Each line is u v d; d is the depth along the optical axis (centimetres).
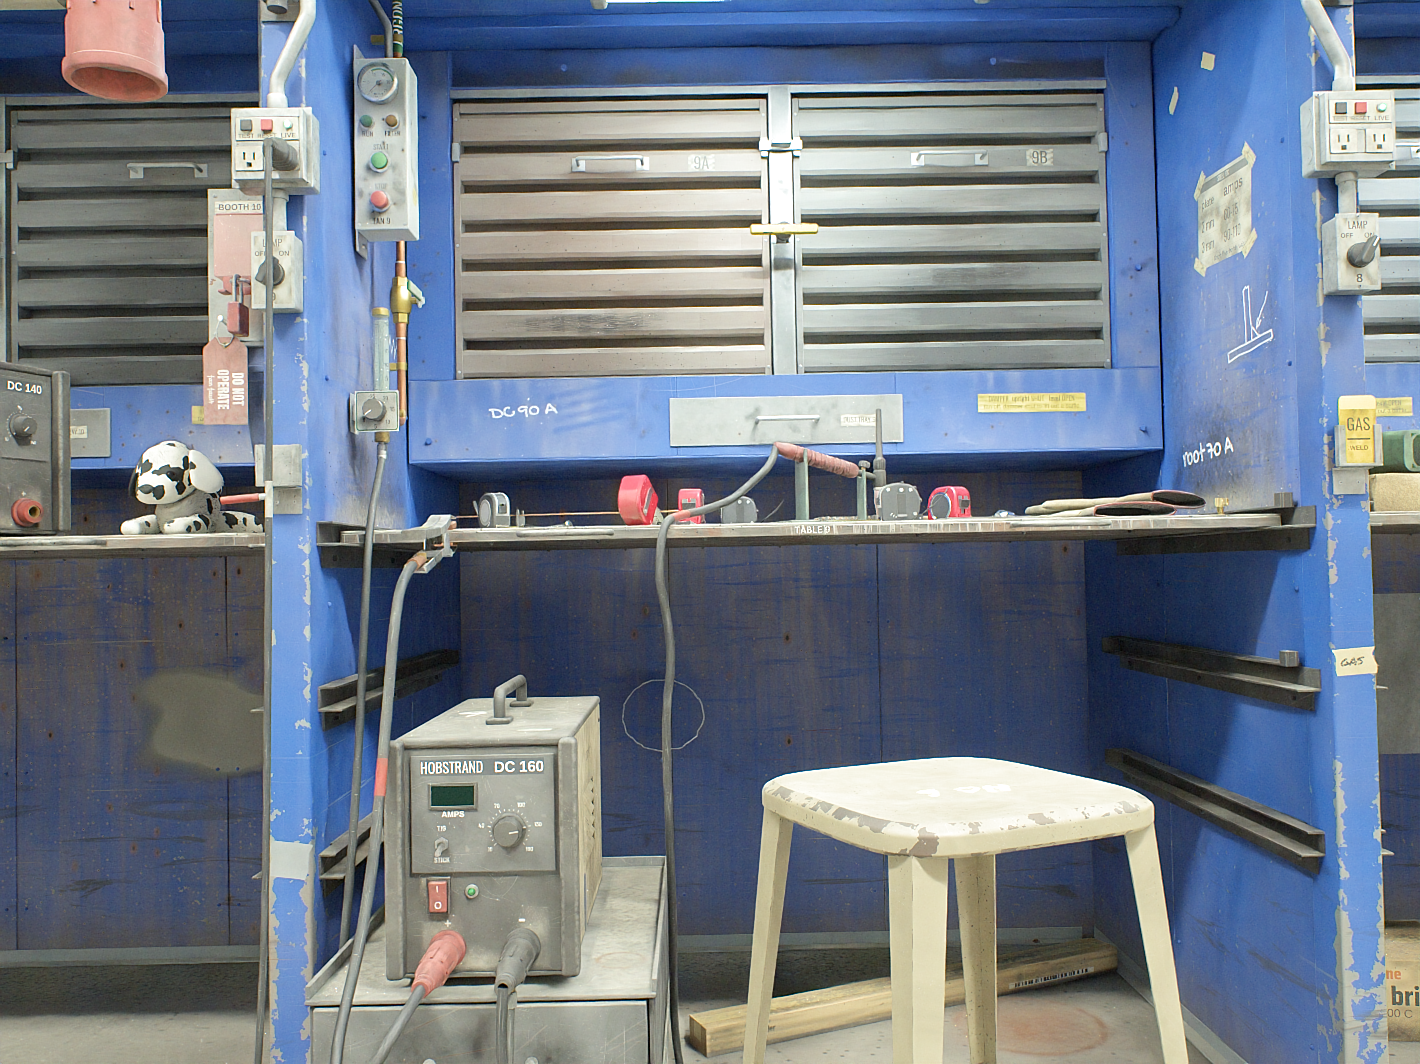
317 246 164.8
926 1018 102.3
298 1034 156.9
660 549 167.8
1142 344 215.8
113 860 258.2
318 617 162.2
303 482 158.9
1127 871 239.2
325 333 168.9
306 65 161.5
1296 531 167.8
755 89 217.3
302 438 159.0
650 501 178.9
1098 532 184.0
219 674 259.5
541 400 214.6
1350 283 156.5
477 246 216.9
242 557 260.2
